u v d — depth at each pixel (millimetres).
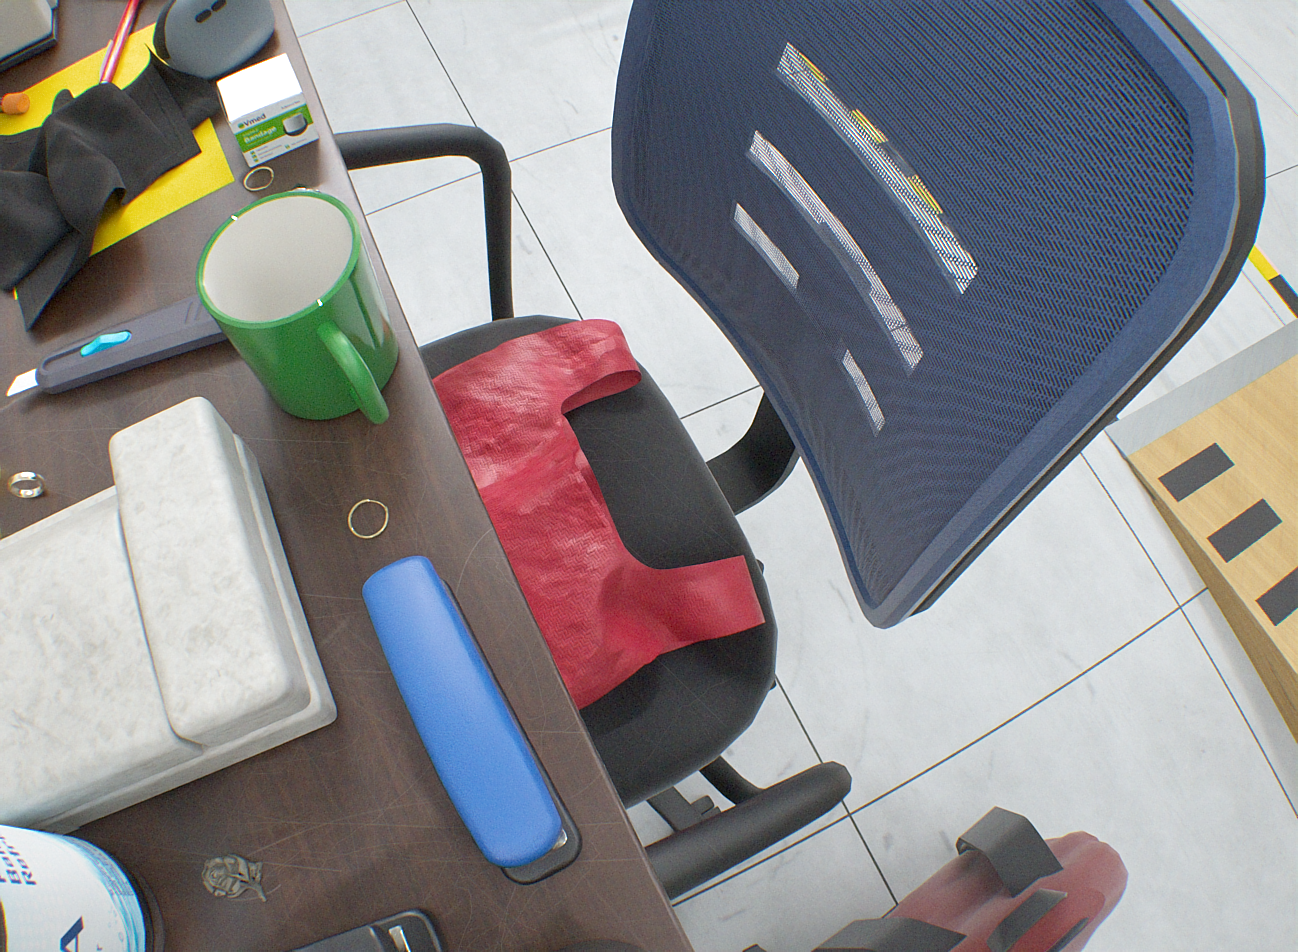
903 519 541
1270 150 1613
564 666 672
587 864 363
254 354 392
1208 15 1826
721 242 677
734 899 1025
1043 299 389
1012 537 1228
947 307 457
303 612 399
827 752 1103
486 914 353
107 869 312
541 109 1588
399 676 347
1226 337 1388
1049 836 1048
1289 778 1063
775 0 498
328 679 396
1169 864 1022
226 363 469
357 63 1659
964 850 991
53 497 434
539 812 319
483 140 733
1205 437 1283
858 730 1115
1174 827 1044
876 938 743
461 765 325
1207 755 1084
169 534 346
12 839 263
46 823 331
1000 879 810
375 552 423
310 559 421
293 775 376
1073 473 1272
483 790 320
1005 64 402
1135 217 351
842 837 1056
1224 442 1275
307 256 442
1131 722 1109
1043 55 380
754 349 740
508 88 1615
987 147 427
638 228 780
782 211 614
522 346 803
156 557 341
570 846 359
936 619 1178
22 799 303
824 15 495
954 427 497
